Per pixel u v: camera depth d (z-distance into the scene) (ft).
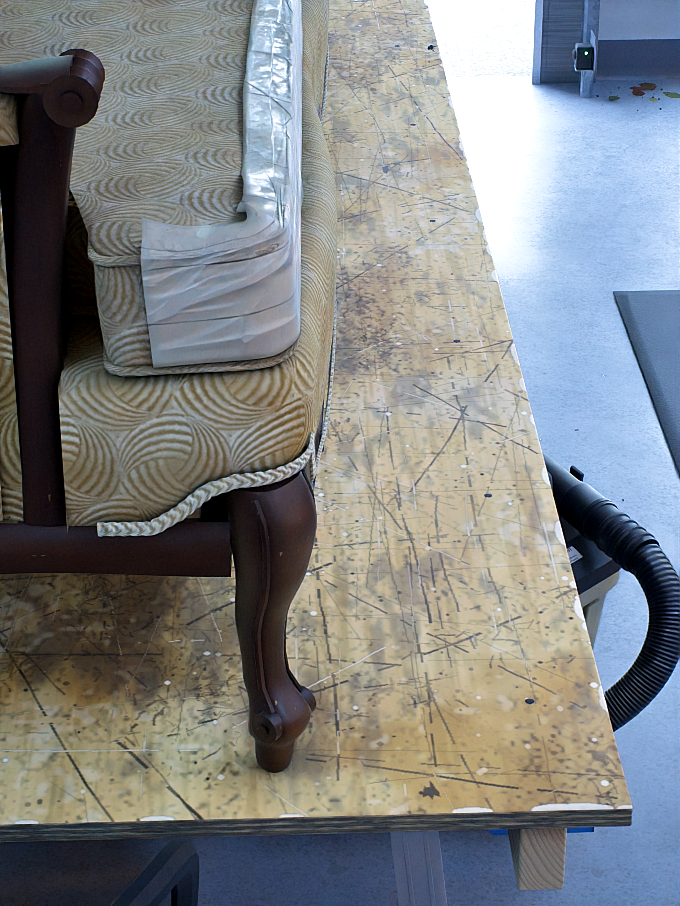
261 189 5.427
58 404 5.461
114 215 5.383
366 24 11.721
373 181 9.730
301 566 5.624
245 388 5.361
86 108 5.070
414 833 6.447
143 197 5.455
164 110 6.057
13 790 5.868
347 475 7.383
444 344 8.271
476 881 9.287
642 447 12.671
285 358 5.366
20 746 6.041
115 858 9.423
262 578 5.593
